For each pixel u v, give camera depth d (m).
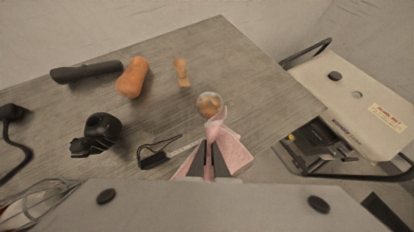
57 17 0.312
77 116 0.319
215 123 0.122
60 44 0.353
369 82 0.681
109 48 0.420
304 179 0.984
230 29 0.466
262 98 0.331
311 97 0.329
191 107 0.324
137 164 0.266
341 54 0.913
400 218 0.868
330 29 0.905
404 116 0.590
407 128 0.565
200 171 0.084
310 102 0.323
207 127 0.126
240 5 0.532
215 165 0.091
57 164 0.269
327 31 0.924
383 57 0.756
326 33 0.934
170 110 0.321
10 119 0.305
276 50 0.999
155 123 0.306
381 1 0.679
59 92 0.354
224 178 0.075
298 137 0.956
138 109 0.325
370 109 0.609
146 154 0.275
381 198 0.920
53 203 0.208
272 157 1.060
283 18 0.735
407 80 0.719
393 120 0.582
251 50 0.413
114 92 0.350
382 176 0.512
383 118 0.588
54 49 0.355
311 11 0.816
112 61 0.358
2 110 0.301
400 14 0.648
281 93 0.337
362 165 1.018
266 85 0.349
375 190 0.942
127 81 0.296
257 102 0.326
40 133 0.301
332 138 0.695
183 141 0.285
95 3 0.324
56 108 0.331
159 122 0.307
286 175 0.999
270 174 1.004
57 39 0.342
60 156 0.277
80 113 0.323
